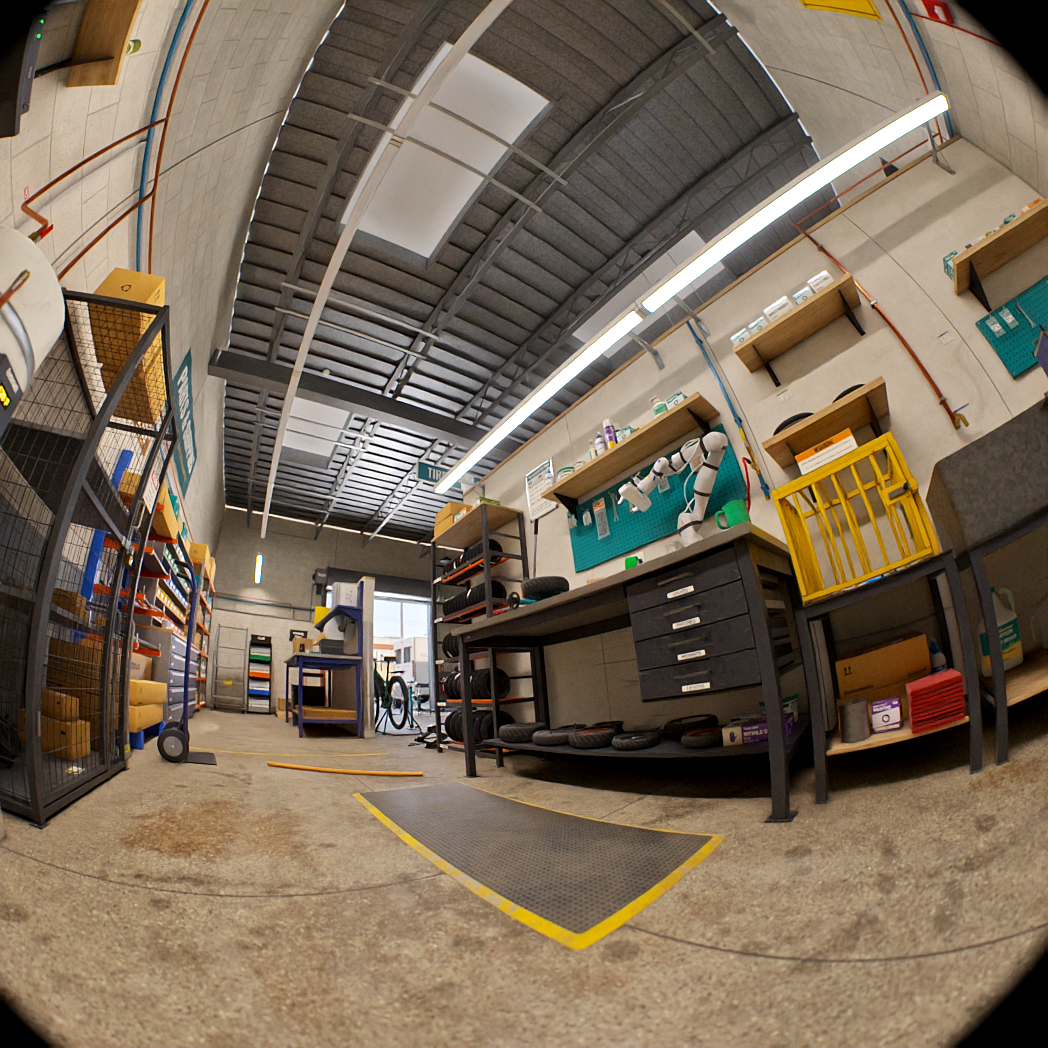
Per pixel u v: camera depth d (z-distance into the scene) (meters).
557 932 0.460
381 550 10.914
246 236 2.952
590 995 0.272
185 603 3.778
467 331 4.849
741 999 0.174
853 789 0.661
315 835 0.929
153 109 0.504
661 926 0.421
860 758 0.842
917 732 0.526
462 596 3.080
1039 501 0.319
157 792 0.899
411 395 5.971
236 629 5.876
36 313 0.355
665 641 1.191
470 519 3.161
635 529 2.164
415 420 5.263
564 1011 0.244
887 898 0.208
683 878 0.580
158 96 0.461
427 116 2.377
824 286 1.156
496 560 2.994
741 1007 0.159
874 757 0.787
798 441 1.286
